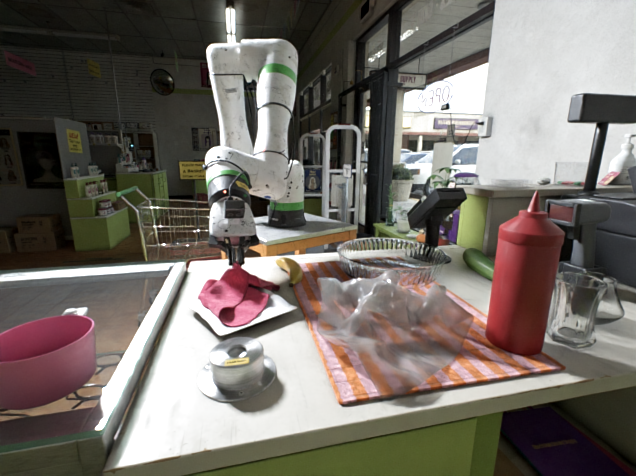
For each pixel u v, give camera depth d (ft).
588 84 5.010
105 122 27.261
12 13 19.143
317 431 1.168
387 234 10.660
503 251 1.572
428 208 2.886
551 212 2.303
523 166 6.192
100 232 13.649
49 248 13.690
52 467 1.045
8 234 13.341
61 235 14.216
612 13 4.664
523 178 6.204
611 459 2.682
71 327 1.385
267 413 1.240
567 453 2.712
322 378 1.436
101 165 20.129
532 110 5.956
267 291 2.196
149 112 27.854
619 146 4.645
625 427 2.736
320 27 19.574
